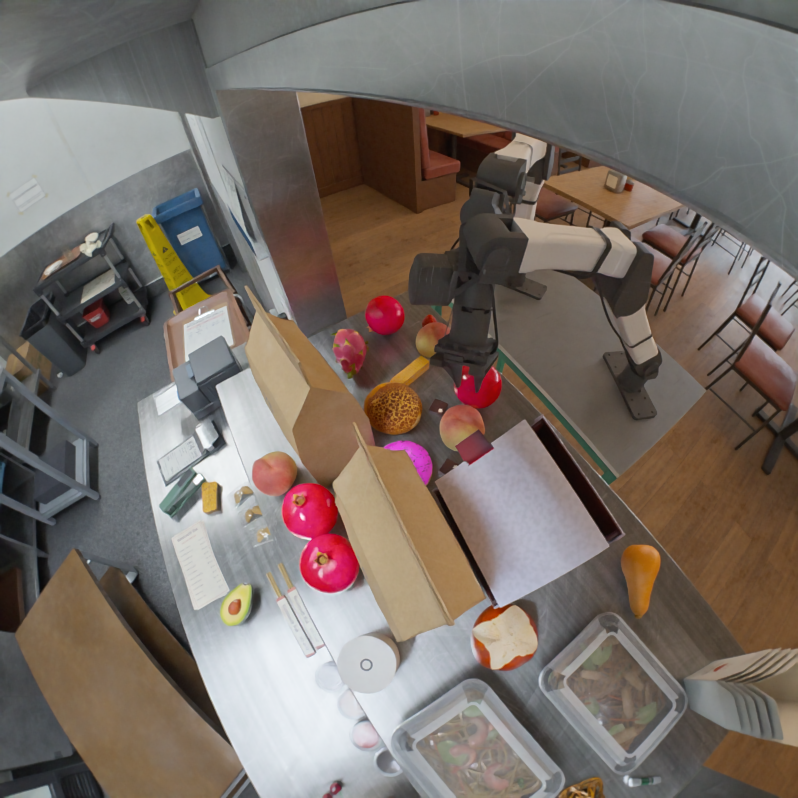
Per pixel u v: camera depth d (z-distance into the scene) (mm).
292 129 486
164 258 2235
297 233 639
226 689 572
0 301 1962
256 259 1053
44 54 162
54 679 803
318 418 484
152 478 886
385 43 91
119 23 193
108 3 133
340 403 485
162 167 2213
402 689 419
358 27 95
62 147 1616
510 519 412
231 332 1305
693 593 433
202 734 765
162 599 1417
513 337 858
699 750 278
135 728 747
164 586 1457
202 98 406
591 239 400
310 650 621
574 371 782
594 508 405
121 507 1720
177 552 757
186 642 1297
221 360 938
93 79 290
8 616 1122
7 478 1570
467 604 296
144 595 1425
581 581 483
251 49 189
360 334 760
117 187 2097
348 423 531
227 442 941
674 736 305
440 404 693
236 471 886
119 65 298
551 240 392
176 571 731
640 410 693
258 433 698
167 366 2359
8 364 2178
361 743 492
